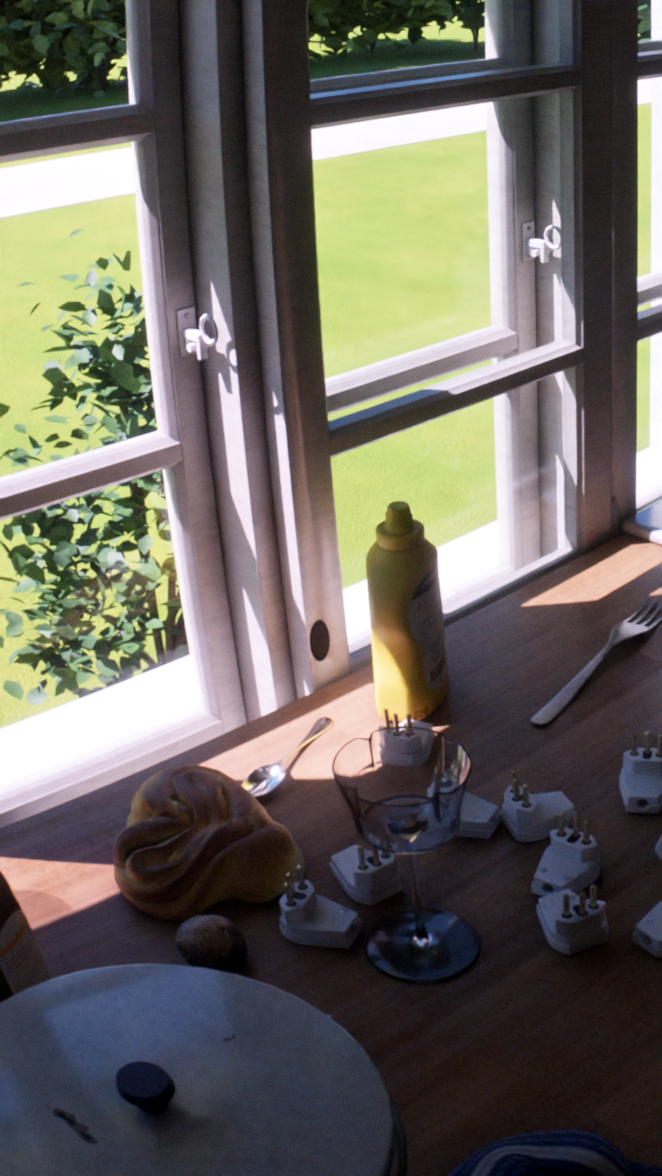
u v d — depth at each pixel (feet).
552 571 4.327
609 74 4.244
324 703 3.428
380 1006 2.229
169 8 3.258
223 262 3.310
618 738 3.285
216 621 3.566
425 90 3.632
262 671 3.559
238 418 3.385
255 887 2.508
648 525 4.516
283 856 2.595
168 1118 1.308
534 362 4.140
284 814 2.897
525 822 2.825
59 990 1.553
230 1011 1.575
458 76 3.787
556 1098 1.974
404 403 3.737
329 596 3.542
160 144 3.288
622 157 4.346
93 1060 1.403
